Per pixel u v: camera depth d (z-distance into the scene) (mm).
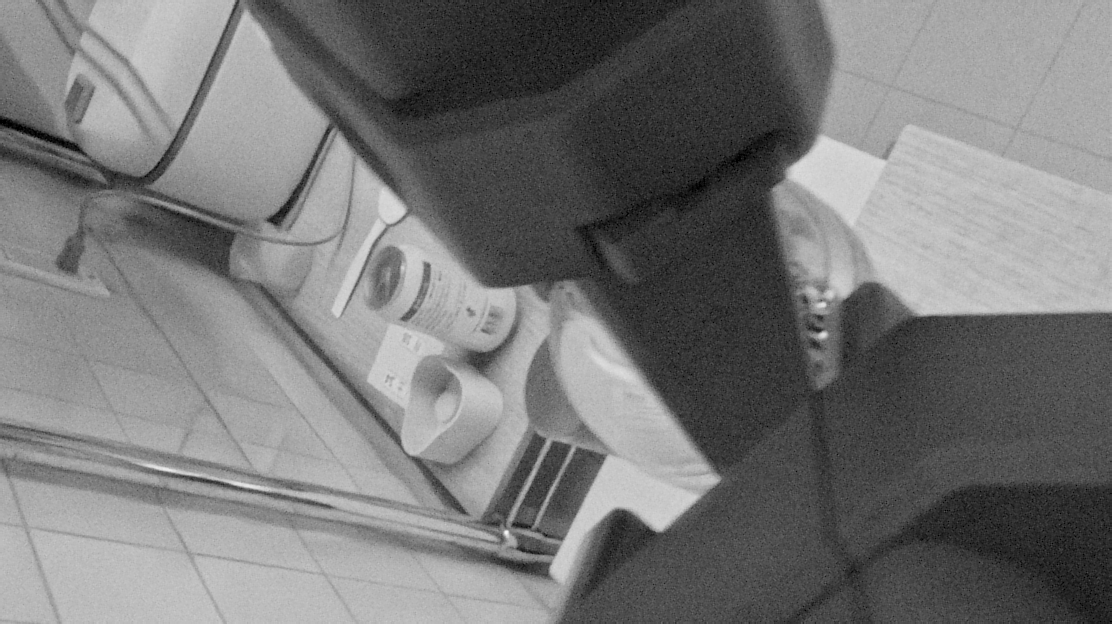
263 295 1464
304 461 1013
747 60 132
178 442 925
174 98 1265
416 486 1085
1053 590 87
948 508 86
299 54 169
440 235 152
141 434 907
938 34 1729
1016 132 1591
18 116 1534
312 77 174
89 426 876
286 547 843
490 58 137
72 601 655
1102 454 84
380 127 140
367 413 1219
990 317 104
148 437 907
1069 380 93
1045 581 87
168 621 682
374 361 1183
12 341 957
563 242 138
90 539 726
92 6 1532
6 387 872
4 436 735
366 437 1147
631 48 127
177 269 1390
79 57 1394
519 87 130
